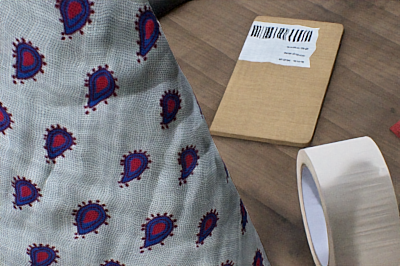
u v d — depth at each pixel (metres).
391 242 0.509
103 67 0.296
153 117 0.314
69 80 0.295
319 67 0.702
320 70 0.700
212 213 0.352
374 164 0.515
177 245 0.349
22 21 0.281
